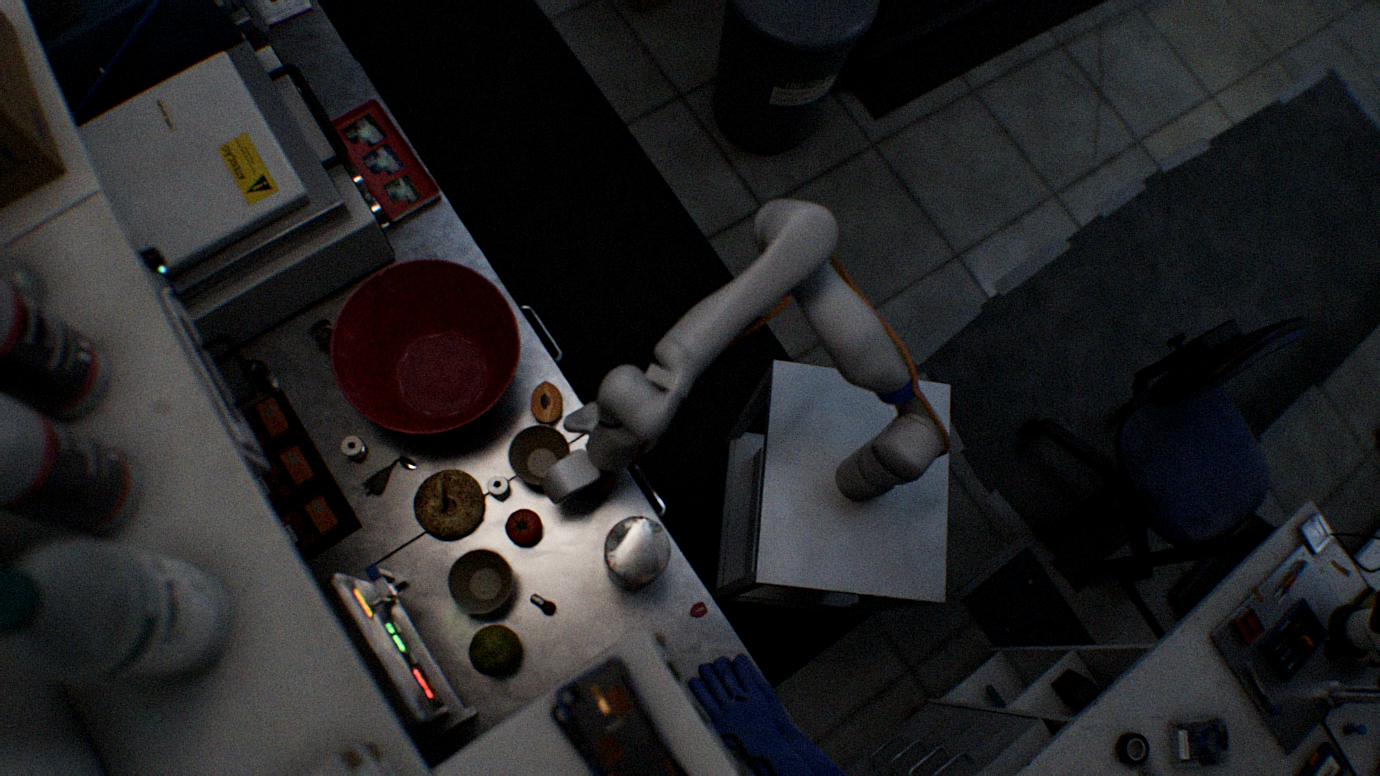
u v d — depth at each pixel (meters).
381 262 1.397
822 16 2.020
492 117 2.446
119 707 0.699
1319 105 2.995
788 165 2.558
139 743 0.695
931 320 2.505
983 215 2.621
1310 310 2.744
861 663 2.232
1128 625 2.371
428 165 2.381
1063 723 1.555
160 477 0.751
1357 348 2.743
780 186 2.536
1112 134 2.783
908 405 1.305
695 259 2.433
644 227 2.434
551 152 2.447
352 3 2.472
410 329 1.377
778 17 2.004
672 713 0.868
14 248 0.777
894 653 2.252
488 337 1.384
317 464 1.320
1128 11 2.941
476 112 2.442
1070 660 1.852
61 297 0.774
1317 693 1.483
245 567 0.745
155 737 0.699
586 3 2.594
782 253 1.064
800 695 2.189
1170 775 1.416
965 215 2.611
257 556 0.749
